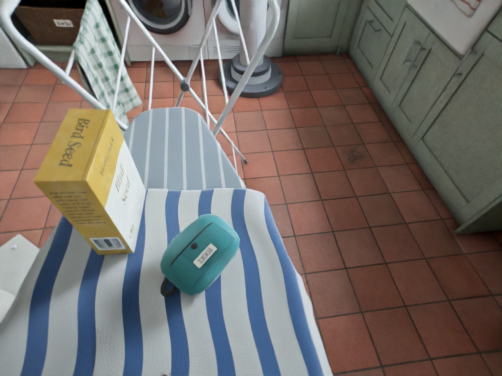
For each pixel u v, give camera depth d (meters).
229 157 1.768
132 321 0.386
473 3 1.287
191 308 0.399
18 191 1.556
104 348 0.367
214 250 0.396
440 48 1.510
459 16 1.368
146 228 0.468
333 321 1.237
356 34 2.285
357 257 1.416
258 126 1.945
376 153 1.841
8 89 2.036
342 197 1.627
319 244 1.448
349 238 1.475
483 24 1.273
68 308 0.393
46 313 0.389
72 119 0.359
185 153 0.569
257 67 2.103
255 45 1.976
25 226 1.439
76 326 0.381
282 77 2.293
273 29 0.614
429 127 1.624
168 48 2.254
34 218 1.466
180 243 0.409
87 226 0.371
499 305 1.317
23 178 1.607
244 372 0.358
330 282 1.336
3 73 2.134
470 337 1.233
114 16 2.028
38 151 1.726
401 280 1.358
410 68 1.728
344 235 1.484
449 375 1.148
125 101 1.023
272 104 2.089
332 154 1.820
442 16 1.457
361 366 1.146
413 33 1.697
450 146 1.504
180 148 0.577
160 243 0.454
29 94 2.019
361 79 2.319
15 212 1.482
